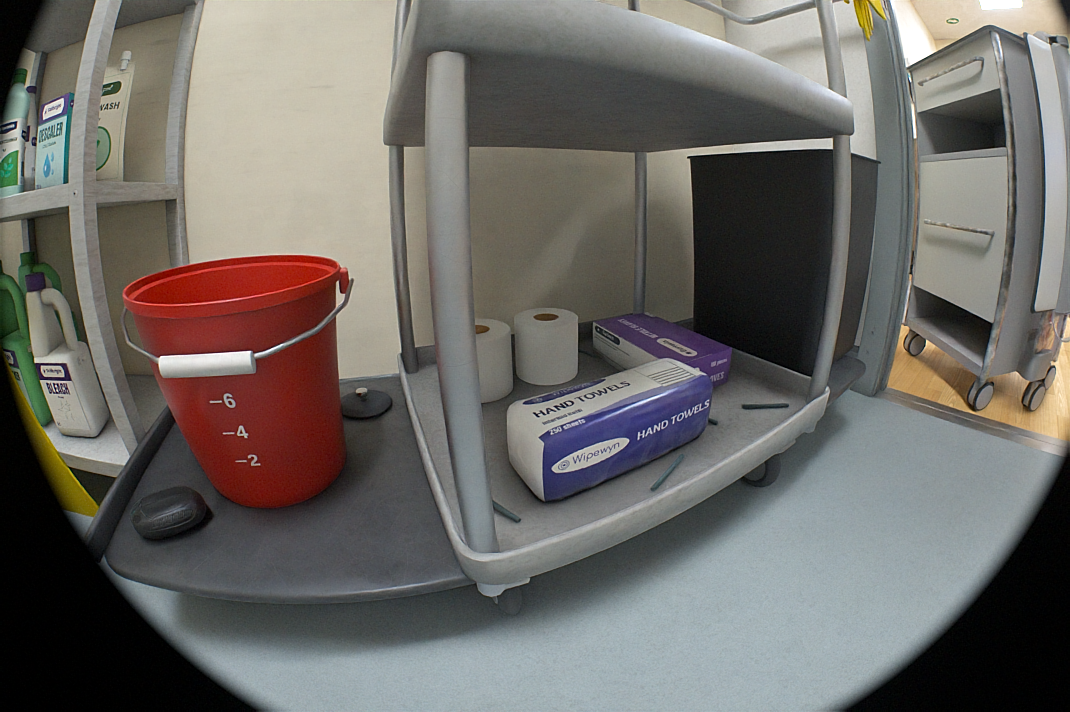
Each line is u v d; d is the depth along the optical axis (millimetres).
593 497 346
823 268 531
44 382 188
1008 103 389
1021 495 189
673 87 273
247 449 257
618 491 353
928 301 828
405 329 621
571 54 217
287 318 289
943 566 190
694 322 812
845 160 403
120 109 359
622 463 365
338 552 244
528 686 207
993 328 454
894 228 654
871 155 702
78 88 194
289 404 291
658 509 296
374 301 715
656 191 977
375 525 291
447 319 212
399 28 563
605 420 353
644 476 374
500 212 809
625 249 952
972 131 714
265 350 259
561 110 372
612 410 365
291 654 179
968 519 235
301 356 306
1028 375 368
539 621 302
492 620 301
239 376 250
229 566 178
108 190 278
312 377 320
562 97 317
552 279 875
